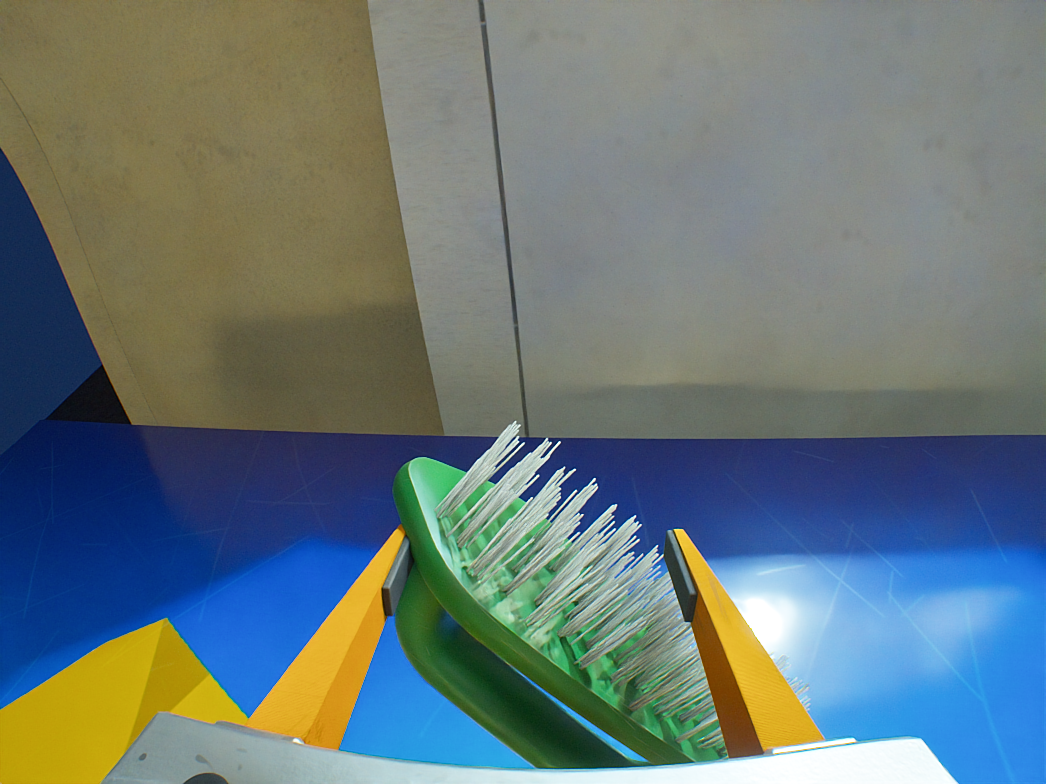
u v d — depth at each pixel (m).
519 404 0.869
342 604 0.120
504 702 0.171
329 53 0.943
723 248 0.678
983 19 0.460
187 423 1.610
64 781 0.375
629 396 0.831
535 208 0.688
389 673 0.467
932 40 0.475
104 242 1.259
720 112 0.579
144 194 1.164
